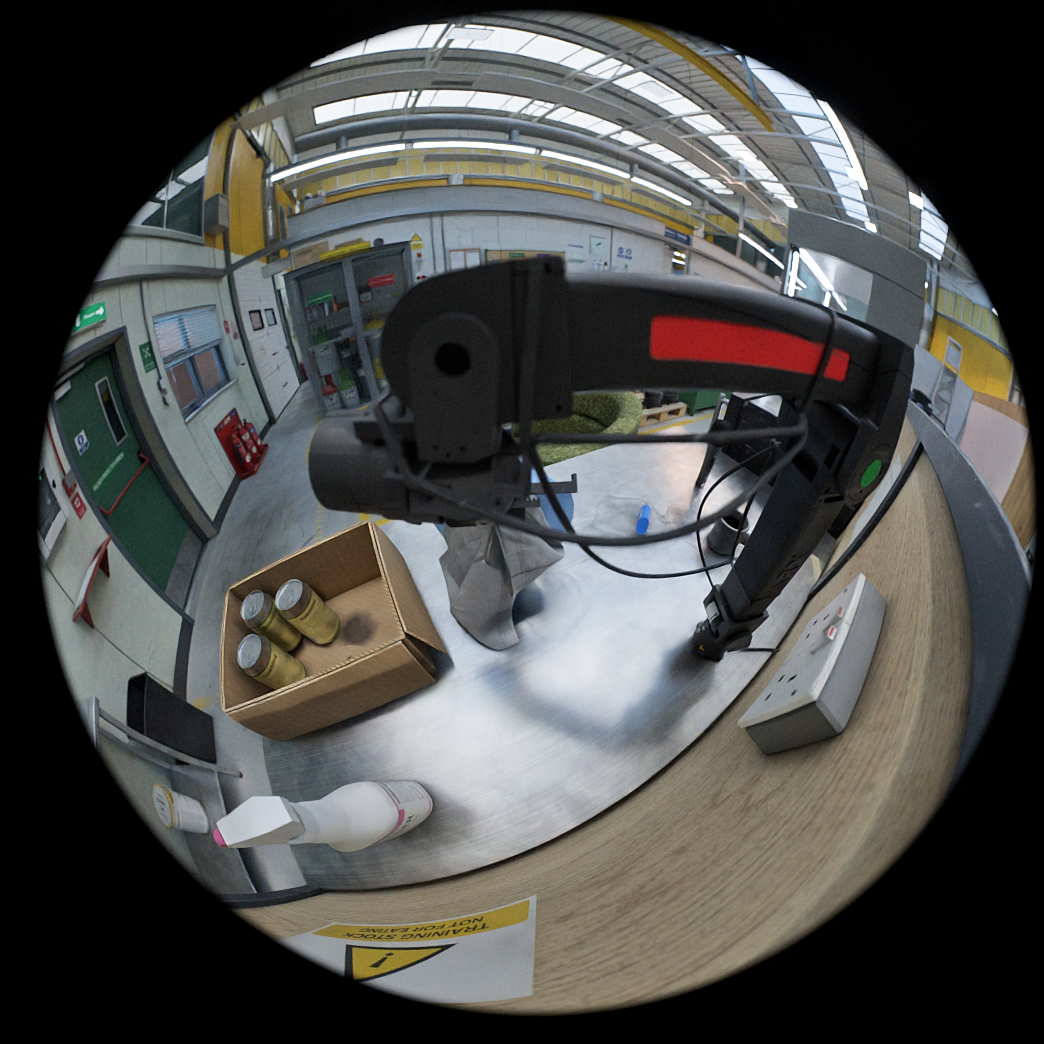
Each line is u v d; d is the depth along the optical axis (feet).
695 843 0.287
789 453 0.330
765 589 0.757
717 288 0.250
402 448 0.401
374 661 0.890
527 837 0.698
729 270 17.777
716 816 0.339
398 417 0.394
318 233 6.432
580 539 0.356
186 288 2.893
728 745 0.678
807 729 0.323
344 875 0.402
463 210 8.855
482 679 1.219
